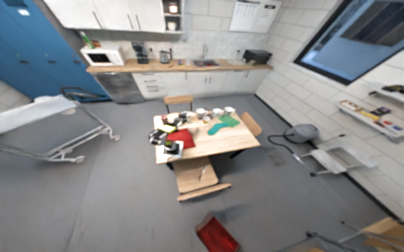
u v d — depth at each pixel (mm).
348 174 1660
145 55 2041
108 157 1647
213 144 1137
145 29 1640
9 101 1941
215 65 2410
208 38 2155
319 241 1109
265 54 2274
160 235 1136
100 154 1670
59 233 1096
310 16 1715
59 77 1831
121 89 2133
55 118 2080
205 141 1155
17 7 1172
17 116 1014
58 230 1109
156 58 2276
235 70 2329
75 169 1504
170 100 1567
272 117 2548
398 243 1054
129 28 1595
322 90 1754
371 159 1409
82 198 1296
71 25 1456
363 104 1408
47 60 1607
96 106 2384
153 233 1142
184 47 2205
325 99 1742
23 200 1247
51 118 2074
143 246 1077
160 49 2150
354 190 1573
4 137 1748
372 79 1313
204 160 1290
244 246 1124
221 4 1784
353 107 1347
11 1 1240
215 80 2449
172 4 1509
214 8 1808
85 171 1495
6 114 1021
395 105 1210
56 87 1959
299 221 1292
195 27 1971
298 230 1238
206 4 1749
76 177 1439
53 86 1934
